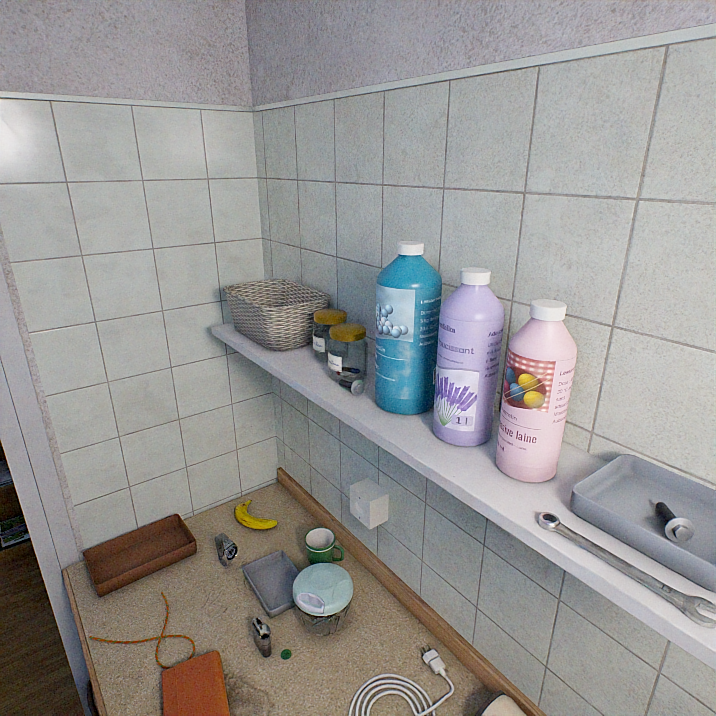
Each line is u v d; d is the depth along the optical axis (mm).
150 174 1118
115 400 1219
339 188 1003
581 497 548
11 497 2631
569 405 693
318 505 1392
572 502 561
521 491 605
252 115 1215
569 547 517
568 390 583
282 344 1038
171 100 1101
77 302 1106
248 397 1445
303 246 1163
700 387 555
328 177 1024
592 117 583
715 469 562
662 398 591
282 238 1234
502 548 862
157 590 1181
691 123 507
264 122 1179
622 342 614
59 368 1124
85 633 1074
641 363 601
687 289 544
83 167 1039
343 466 1246
